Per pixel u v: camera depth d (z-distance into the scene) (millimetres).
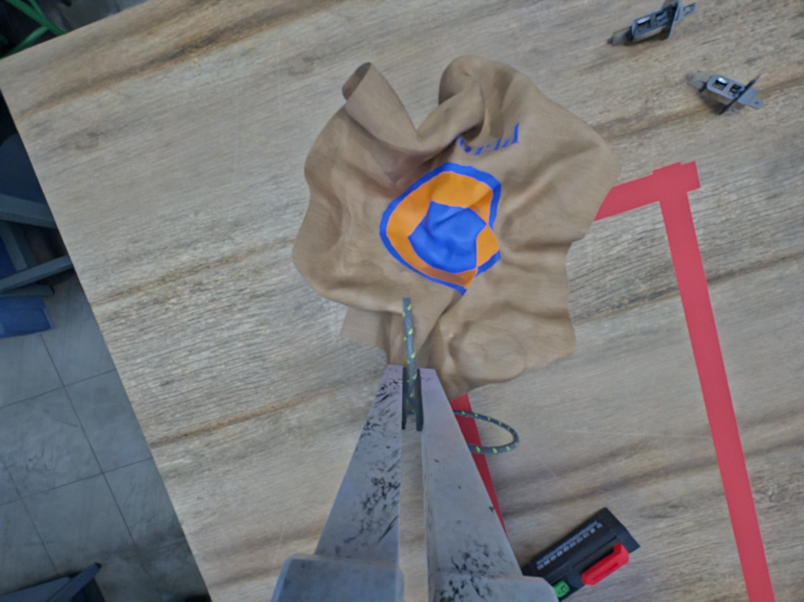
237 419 249
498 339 207
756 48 209
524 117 172
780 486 242
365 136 161
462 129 167
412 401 120
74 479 1212
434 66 216
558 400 240
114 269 239
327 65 218
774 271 224
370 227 215
